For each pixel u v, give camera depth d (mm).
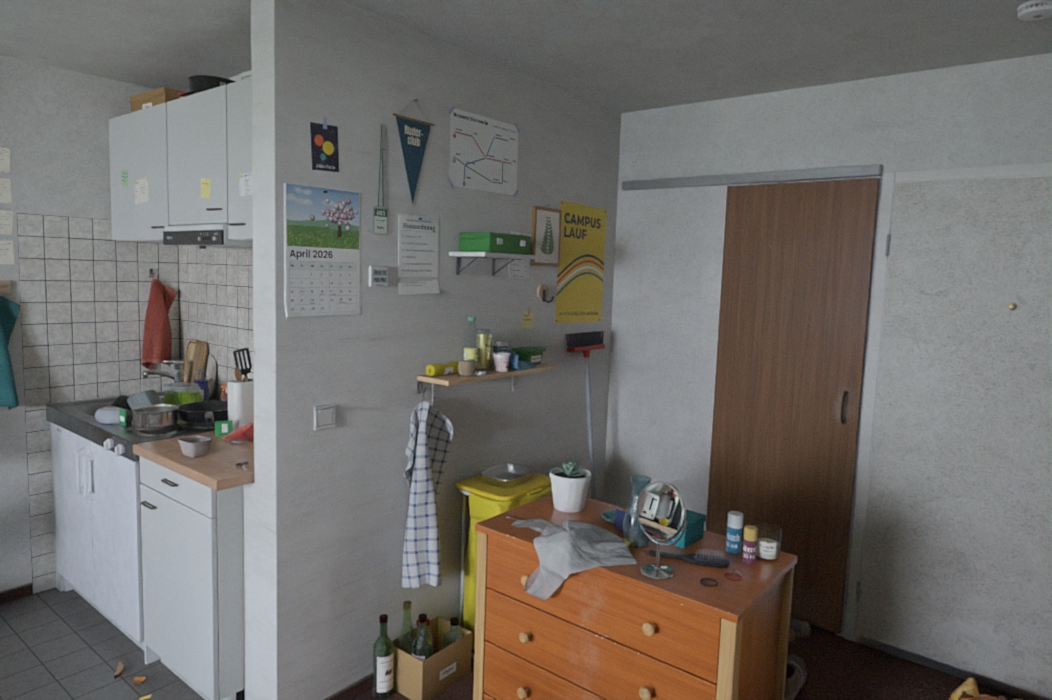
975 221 2602
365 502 2443
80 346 3230
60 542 3129
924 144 2716
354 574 2433
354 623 2453
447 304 2681
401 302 2493
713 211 3285
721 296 3243
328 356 2263
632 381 3623
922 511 2773
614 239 3630
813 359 2995
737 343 3207
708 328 3336
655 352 3527
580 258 3386
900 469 2814
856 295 2869
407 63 2415
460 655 2598
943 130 2673
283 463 2164
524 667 2020
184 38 2606
